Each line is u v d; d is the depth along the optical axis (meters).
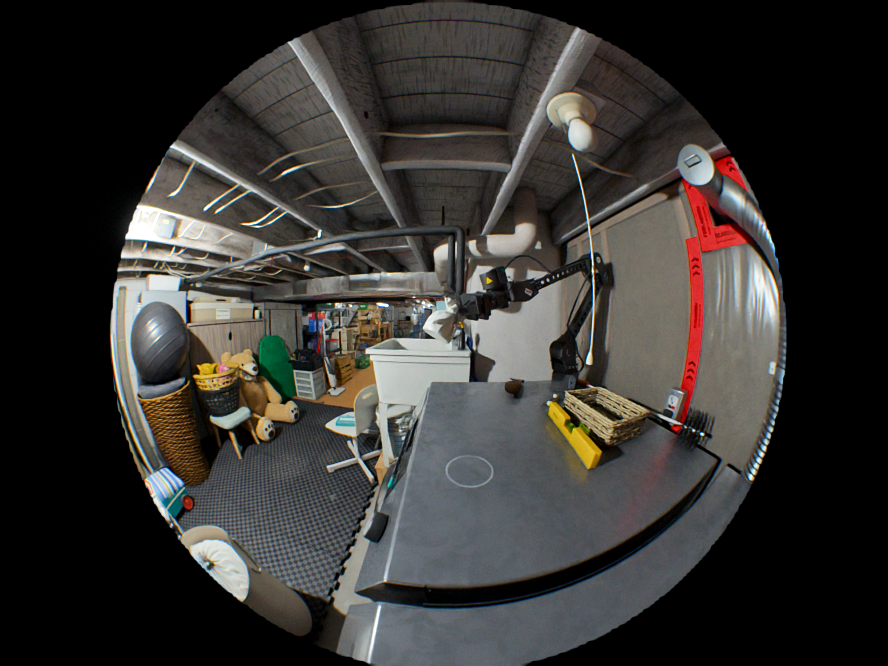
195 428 0.596
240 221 0.571
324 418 1.961
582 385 0.647
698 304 0.263
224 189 0.389
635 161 0.311
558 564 0.102
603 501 0.173
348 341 5.141
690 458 0.158
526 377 1.139
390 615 0.053
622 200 0.448
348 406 2.394
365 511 0.900
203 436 0.854
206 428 0.922
